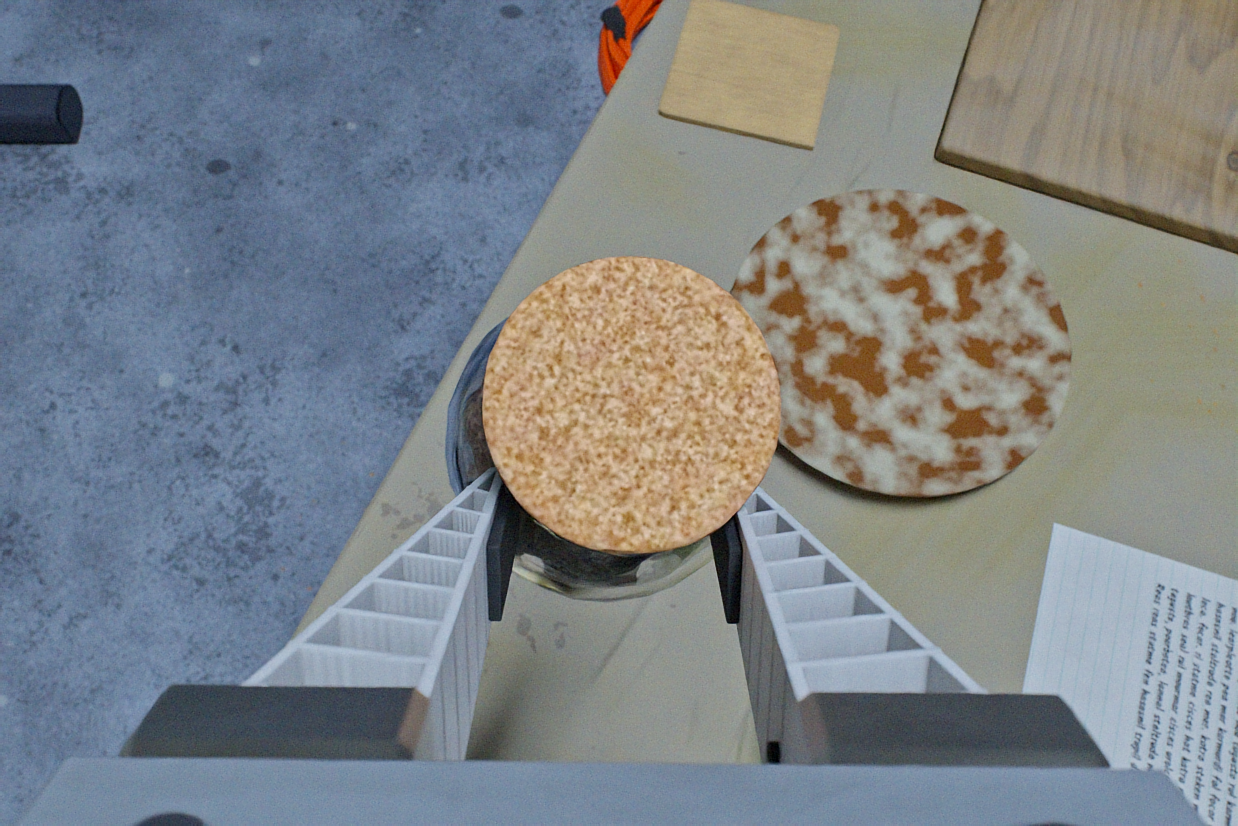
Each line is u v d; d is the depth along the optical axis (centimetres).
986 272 64.6
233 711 10.2
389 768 8.7
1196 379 63.3
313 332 146.7
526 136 159.8
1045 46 70.7
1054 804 8.4
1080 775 8.7
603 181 68.1
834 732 9.9
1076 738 9.8
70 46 165.0
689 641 56.9
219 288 149.1
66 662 129.2
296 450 140.1
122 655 129.6
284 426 141.3
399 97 162.2
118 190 155.1
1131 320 64.8
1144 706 55.9
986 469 59.0
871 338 63.5
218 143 158.5
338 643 13.2
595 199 67.5
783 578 14.7
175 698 10.4
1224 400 62.8
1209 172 67.1
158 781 8.6
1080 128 68.2
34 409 141.7
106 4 168.3
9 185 155.1
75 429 140.7
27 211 153.5
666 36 72.7
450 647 12.5
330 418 141.9
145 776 8.6
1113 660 56.8
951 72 71.8
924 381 62.4
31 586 132.7
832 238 65.3
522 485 15.7
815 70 71.1
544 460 15.8
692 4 73.2
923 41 72.8
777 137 69.0
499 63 164.9
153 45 165.3
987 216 67.5
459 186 156.2
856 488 60.4
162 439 140.4
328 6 168.8
